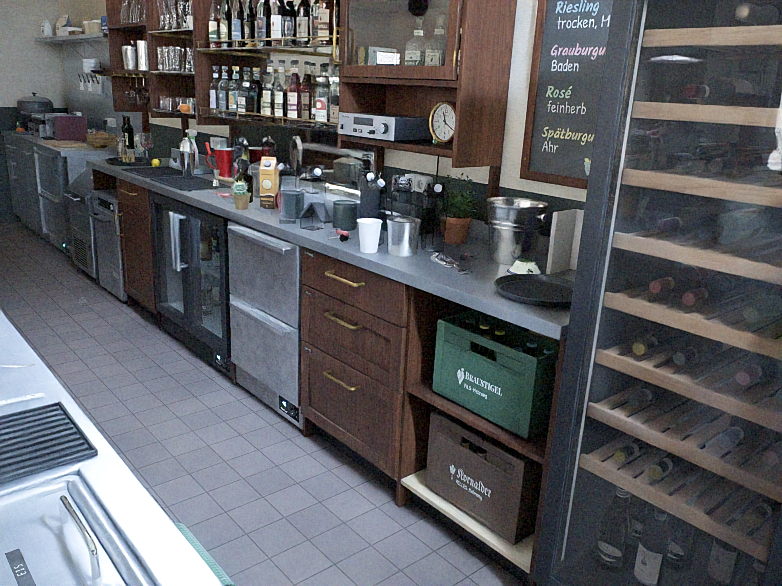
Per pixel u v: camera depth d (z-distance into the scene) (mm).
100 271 4615
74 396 3102
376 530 2270
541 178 2377
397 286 2176
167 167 4198
